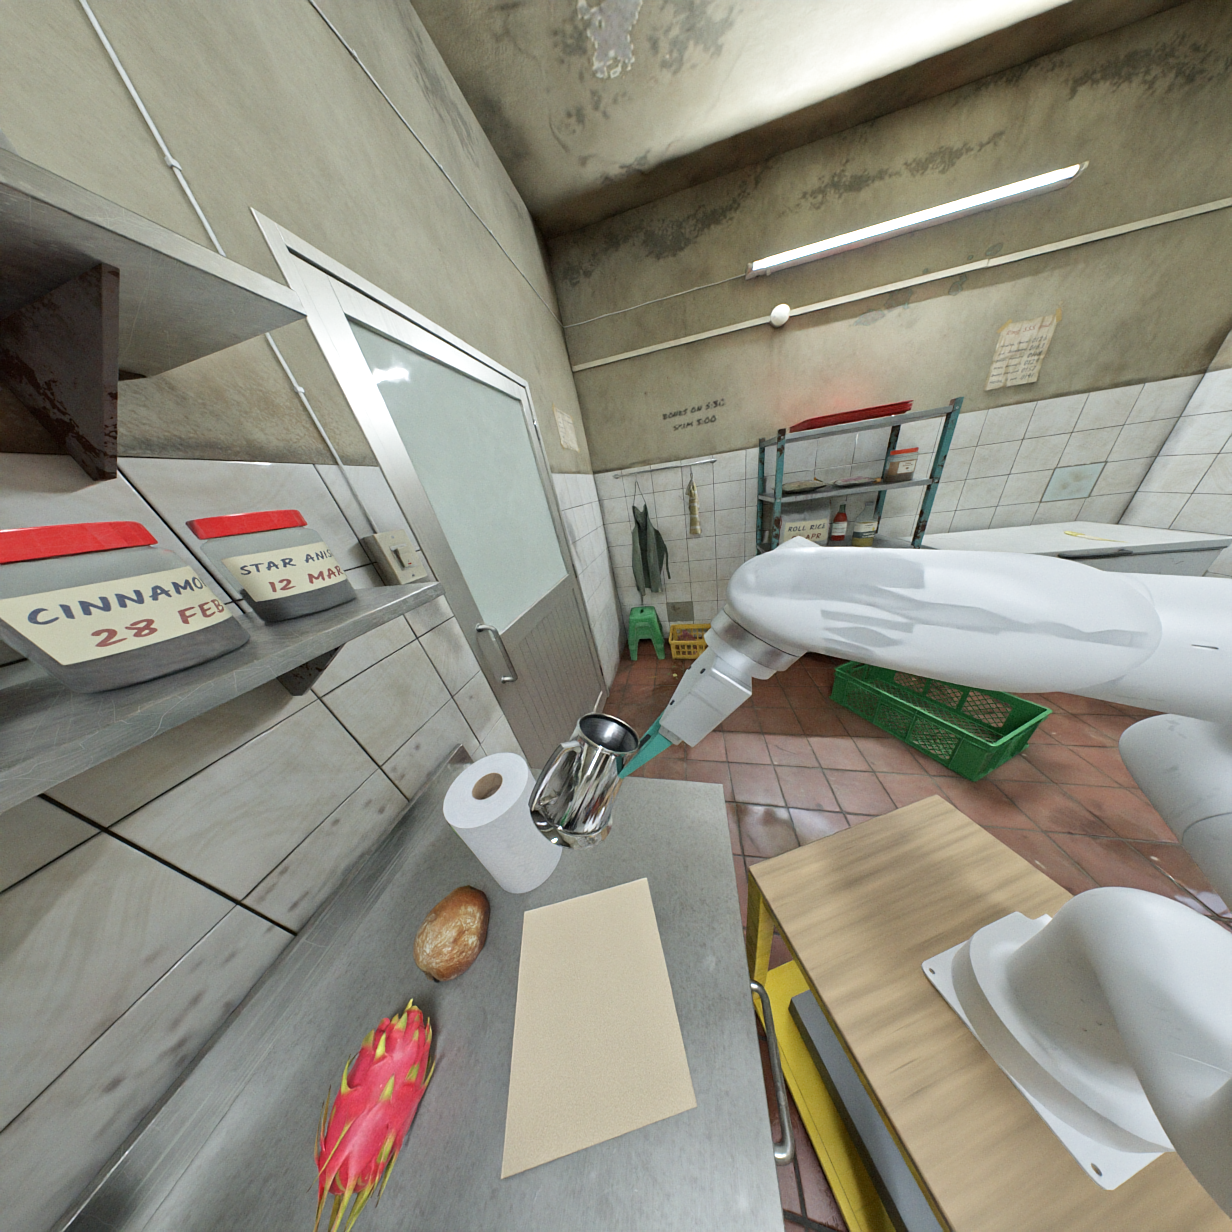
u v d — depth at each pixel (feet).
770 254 4.756
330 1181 0.868
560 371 5.332
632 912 1.470
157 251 0.670
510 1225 0.872
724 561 7.280
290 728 1.436
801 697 5.773
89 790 0.955
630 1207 0.872
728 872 1.567
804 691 5.911
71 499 0.965
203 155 1.309
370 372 1.969
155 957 1.044
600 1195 0.893
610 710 6.187
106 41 1.084
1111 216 4.047
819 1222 1.795
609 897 1.538
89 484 0.997
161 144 1.188
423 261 2.469
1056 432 5.156
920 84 3.703
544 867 1.618
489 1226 0.875
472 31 2.764
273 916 1.330
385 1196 0.935
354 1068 1.042
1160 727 0.569
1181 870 2.930
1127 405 4.858
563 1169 0.934
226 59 1.405
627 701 6.373
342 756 1.634
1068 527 5.241
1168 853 3.053
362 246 1.974
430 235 2.567
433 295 2.546
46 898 0.881
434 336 2.558
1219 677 0.405
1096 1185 0.793
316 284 1.703
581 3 2.698
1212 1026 0.560
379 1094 0.982
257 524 0.990
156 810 1.069
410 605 1.204
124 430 1.067
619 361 5.758
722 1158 0.917
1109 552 4.178
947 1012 1.063
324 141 1.797
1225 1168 0.447
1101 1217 0.761
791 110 3.770
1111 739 4.198
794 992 2.318
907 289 4.676
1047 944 0.847
